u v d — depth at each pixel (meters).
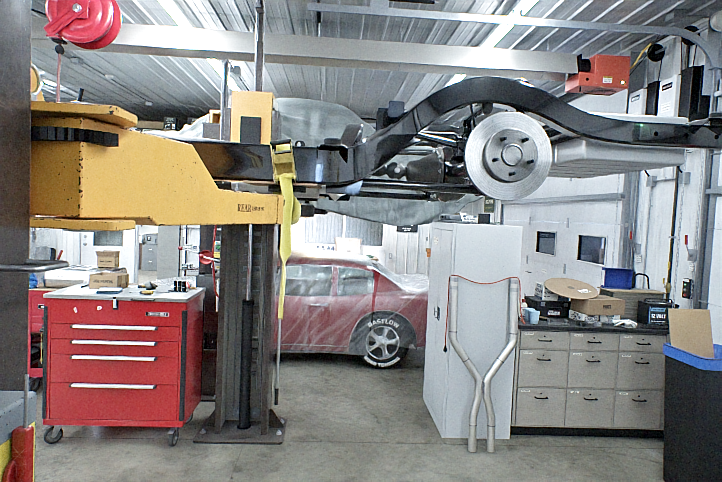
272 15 4.513
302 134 5.481
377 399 4.815
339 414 4.417
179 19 4.614
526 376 4.058
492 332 4.017
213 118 4.611
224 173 1.590
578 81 4.604
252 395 4.148
